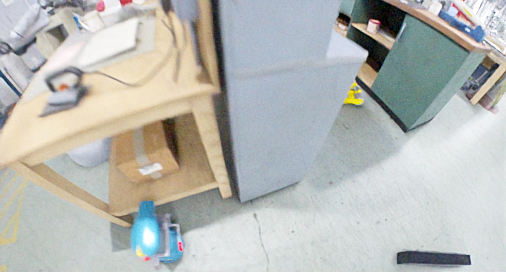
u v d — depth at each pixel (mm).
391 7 1502
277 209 1112
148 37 633
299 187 1194
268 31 337
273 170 891
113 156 998
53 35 1917
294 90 503
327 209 1106
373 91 1646
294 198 1151
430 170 1250
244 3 277
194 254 952
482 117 1717
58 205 1045
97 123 377
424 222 1012
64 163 1255
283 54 394
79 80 388
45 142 342
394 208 1088
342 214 1084
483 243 848
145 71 490
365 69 1871
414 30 1030
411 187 1171
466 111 1754
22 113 413
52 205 1038
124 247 941
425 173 1236
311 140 787
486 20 5175
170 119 1136
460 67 834
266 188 1064
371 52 2020
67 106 403
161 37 632
